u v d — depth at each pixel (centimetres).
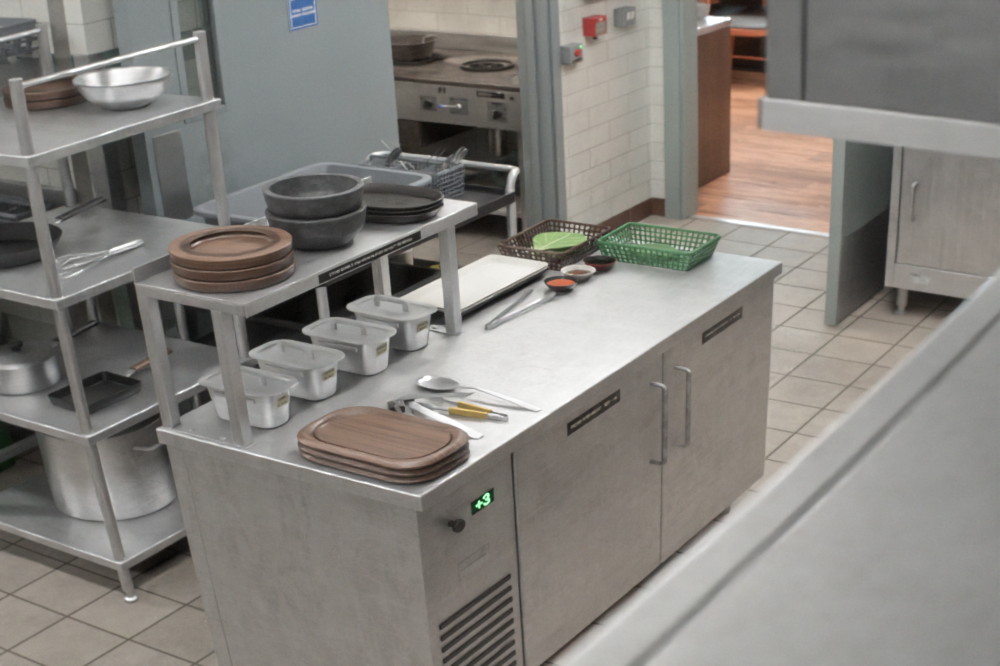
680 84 613.4
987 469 66.6
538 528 302.6
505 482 288.1
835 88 105.7
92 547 368.8
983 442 69.2
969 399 73.7
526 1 543.0
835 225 505.7
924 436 70.0
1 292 332.2
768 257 595.8
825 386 479.5
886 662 52.8
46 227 316.4
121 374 375.7
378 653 290.6
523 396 298.7
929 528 61.9
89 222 376.1
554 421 293.2
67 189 387.1
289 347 300.0
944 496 64.4
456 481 269.3
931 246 512.6
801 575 58.9
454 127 629.9
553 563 312.2
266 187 286.0
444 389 301.9
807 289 561.3
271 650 308.6
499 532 291.3
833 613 56.2
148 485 381.1
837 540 61.4
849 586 57.9
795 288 562.7
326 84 437.0
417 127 610.5
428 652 282.6
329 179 293.1
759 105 109.3
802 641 54.5
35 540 376.2
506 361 315.3
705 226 634.3
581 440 307.8
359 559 279.0
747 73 912.9
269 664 311.7
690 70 614.3
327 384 298.7
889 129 104.9
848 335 518.4
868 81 104.1
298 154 435.4
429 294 348.0
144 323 277.8
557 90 560.4
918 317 531.9
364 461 266.3
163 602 369.4
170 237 361.9
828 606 56.7
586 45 571.1
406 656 286.6
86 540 372.1
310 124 436.1
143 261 345.9
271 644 307.5
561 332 329.2
